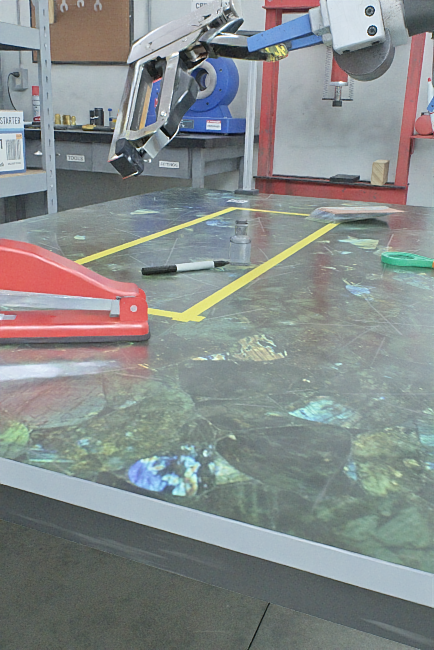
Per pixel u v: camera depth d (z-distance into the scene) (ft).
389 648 4.241
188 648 4.184
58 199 12.414
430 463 1.559
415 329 2.541
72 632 4.277
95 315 2.354
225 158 9.667
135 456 1.543
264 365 2.125
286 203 5.943
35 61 11.671
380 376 2.070
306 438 1.657
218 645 4.216
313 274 3.352
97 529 1.511
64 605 4.505
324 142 10.270
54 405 1.789
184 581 4.776
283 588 1.357
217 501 1.377
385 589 1.228
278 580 1.357
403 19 1.796
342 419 1.768
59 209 12.469
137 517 1.411
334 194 9.373
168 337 2.353
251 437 1.652
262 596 1.384
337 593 1.310
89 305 2.308
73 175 12.143
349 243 4.196
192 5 10.429
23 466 1.498
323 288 3.090
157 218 4.882
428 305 2.873
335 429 1.710
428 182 9.862
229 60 9.561
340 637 4.316
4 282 2.193
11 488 1.581
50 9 11.101
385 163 8.960
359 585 1.247
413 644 1.277
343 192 9.317
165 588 4.699
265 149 9.591
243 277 3.238
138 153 2.086
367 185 9.045
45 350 2.186
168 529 1.388
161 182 11.513
